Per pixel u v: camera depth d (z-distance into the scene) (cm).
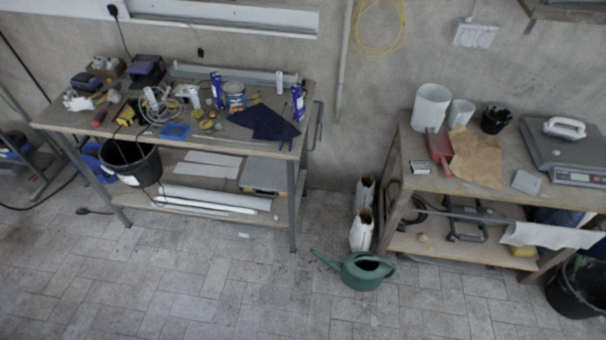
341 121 174.5
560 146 134.3
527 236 131.5
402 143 144.5
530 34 126.7
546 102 147.8
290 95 147.8
